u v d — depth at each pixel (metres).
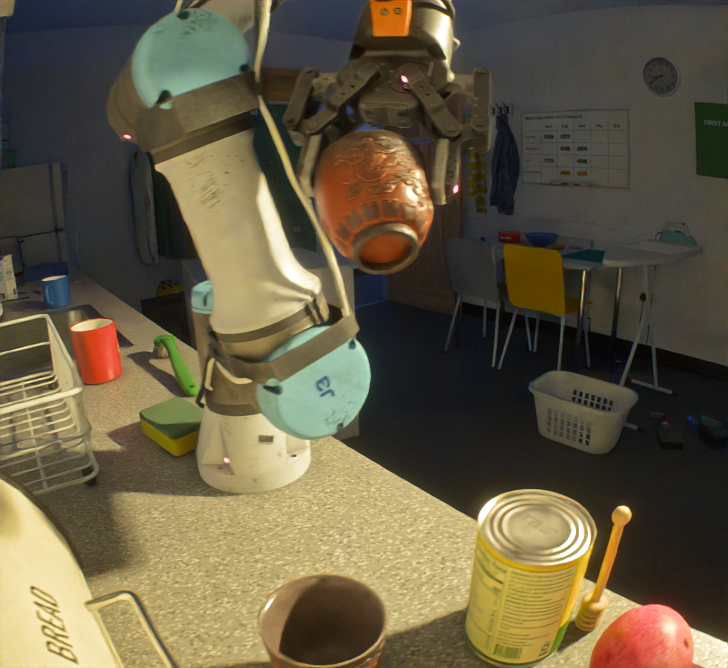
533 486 1.948
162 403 0.639
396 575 0.382
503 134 3.600
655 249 2.268
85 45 2.782
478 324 4.144
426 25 0.311
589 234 3.368
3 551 0.236
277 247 0.355
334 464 0.550
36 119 2.728
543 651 0.276
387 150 0.284
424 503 0.474
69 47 2.715
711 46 2.238
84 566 0.380
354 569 0.391
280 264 0.357
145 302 3.380
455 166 0.297
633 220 3.071
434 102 0.303
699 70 2.372
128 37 2.955
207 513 0.466
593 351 3.407
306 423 0.373
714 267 2.675
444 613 0.338
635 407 2.533
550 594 0.256
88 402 0.719
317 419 0.378
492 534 0.283
